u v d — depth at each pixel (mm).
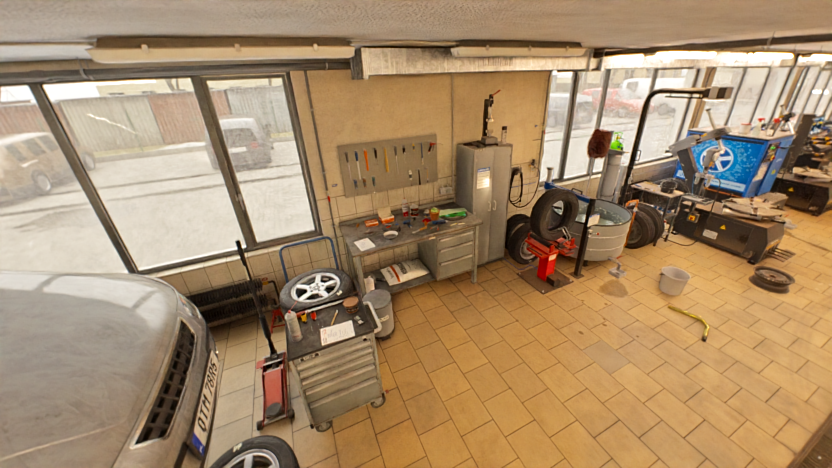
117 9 920
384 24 1416
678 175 5513
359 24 1389
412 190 3722
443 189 3841
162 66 2344
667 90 3469
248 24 1268
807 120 5351
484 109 3572
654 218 4177
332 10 1092
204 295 3067
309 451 2142
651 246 4484
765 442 2067
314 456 2112
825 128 7490
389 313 3009
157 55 1470
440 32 1738
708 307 3290
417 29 1600
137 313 1428
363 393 2216
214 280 3118
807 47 3746
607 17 1423
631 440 2128
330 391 2069
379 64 2355
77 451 904
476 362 2775
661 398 2394
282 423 2327
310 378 1935
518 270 4059
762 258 3967
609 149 4396
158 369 1253
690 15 1414
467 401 2442
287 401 2490
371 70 2347
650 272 3908
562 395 2456
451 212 3686
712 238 4353
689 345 2846
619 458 2030
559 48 2451
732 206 4077
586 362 2729
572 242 3545
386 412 2383
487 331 3109
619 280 3783
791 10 1320
